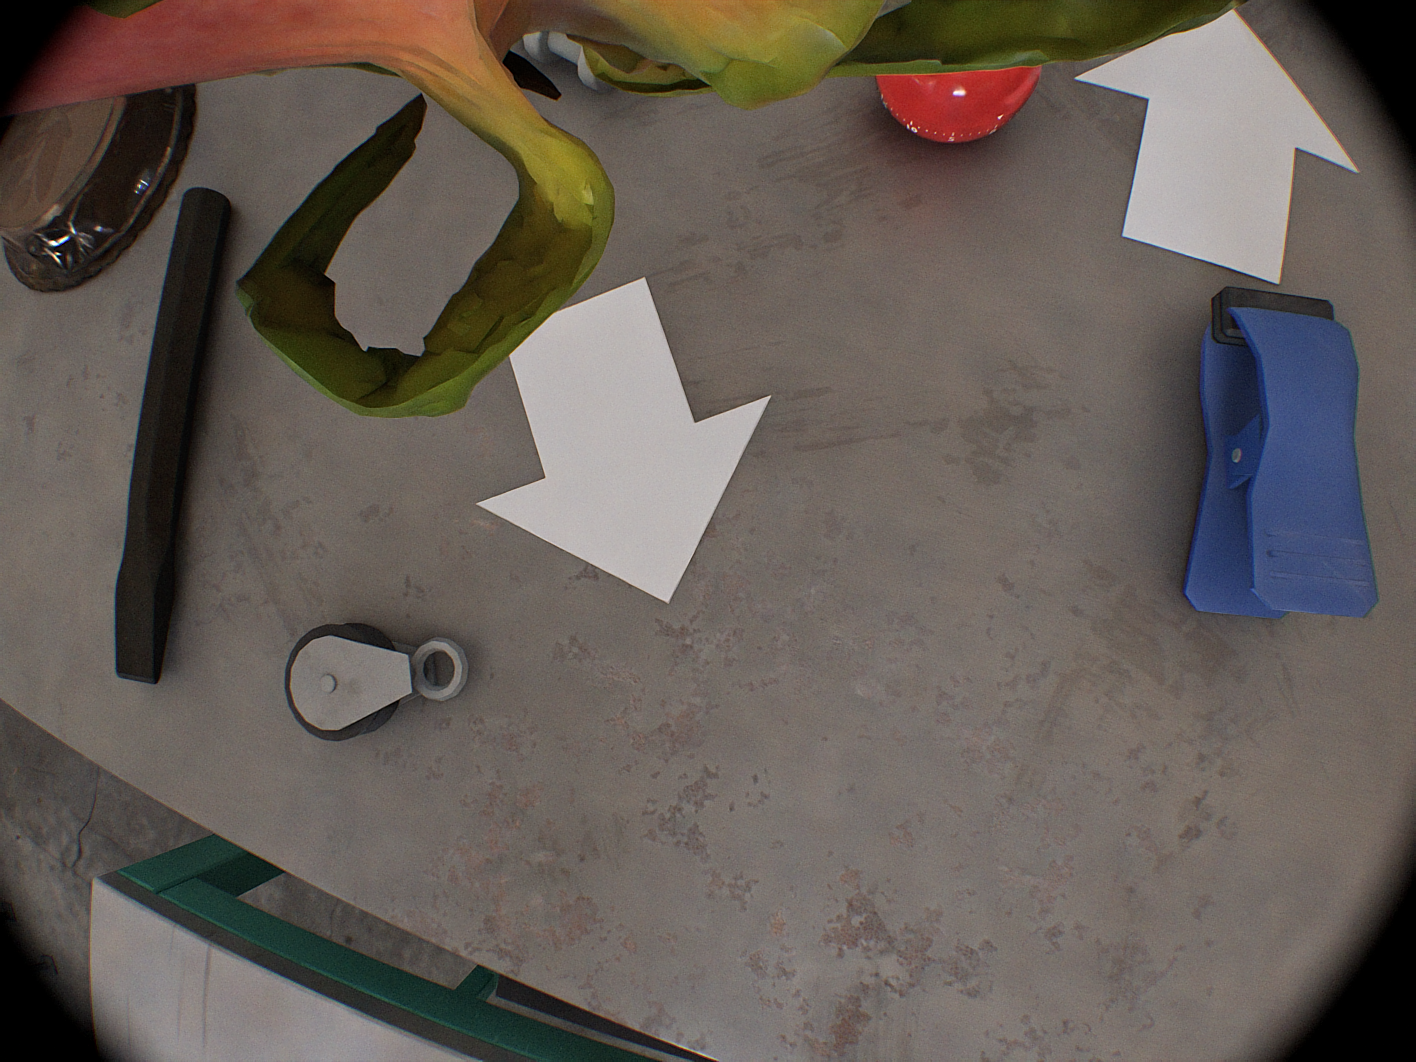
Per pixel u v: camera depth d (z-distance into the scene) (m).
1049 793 0.257
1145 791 0.251
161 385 0.315
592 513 0.295
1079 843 0.253
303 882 1.186
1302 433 0.212
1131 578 0.260
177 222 0.325
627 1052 0.310
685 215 0.304
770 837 0.271
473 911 0.286
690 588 0.286
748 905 0.269
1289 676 0.246
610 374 0.301
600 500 0.295
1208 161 0.270
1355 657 0.242
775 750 0.274
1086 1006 0.245
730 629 0.282
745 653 0.280
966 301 0.281
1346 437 0.210
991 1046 0.249
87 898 1.261
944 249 0.285
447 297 0.318
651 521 0.291
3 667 0.343
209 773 0.313
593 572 0.294
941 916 0.258
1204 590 0.249
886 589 0.274
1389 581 0.242
